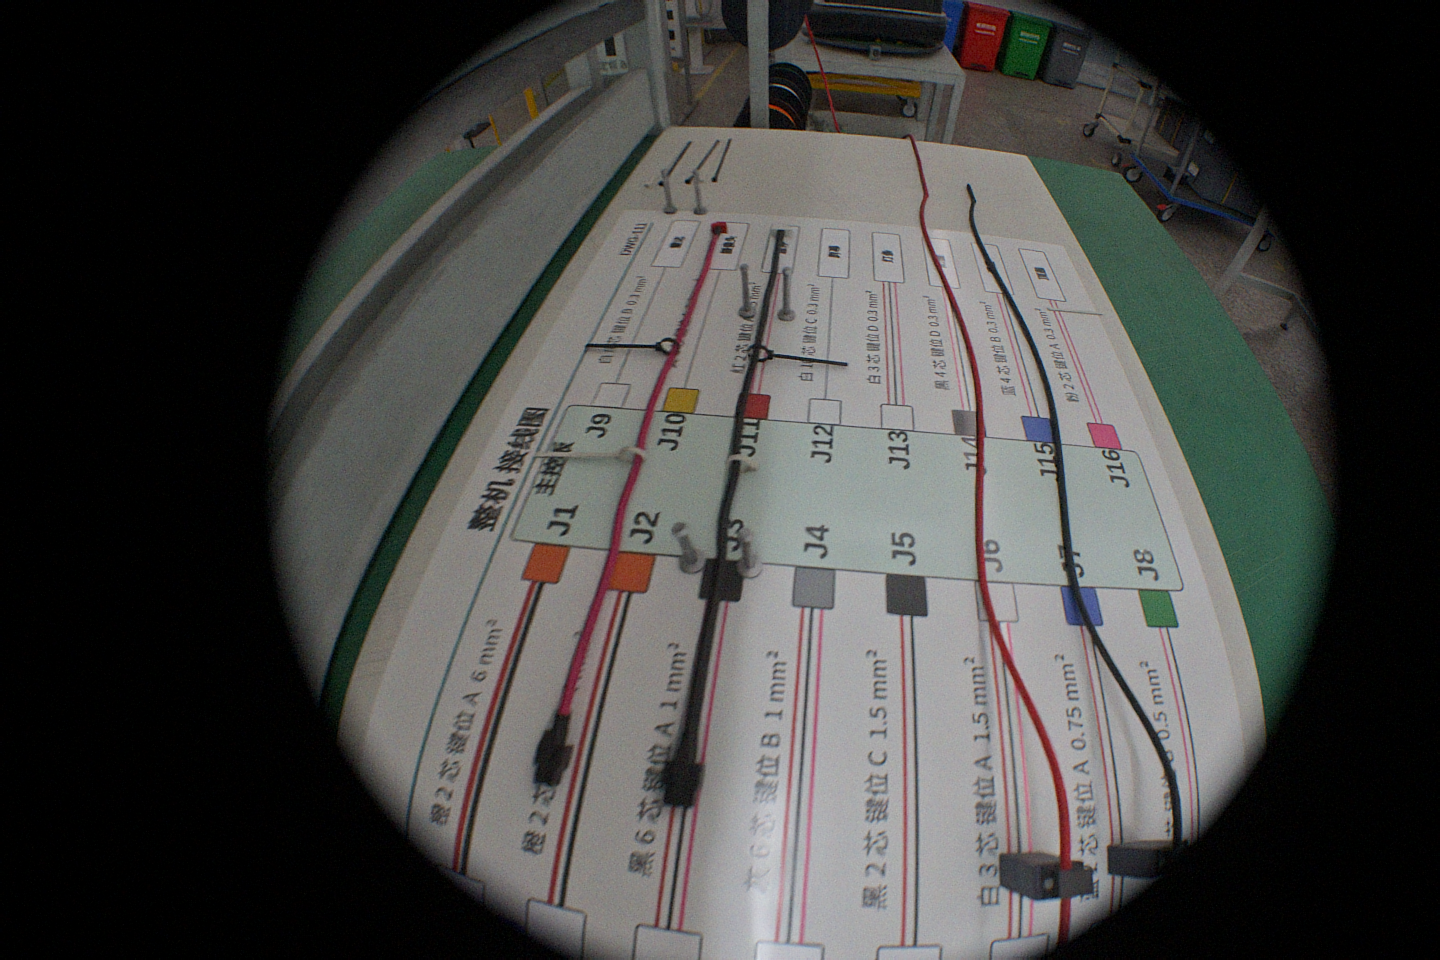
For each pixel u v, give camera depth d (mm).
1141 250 550
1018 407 363
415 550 278
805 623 265
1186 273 529
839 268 457
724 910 188
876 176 581
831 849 204
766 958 177
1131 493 322
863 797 218
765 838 206
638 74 578
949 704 243
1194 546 300
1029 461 334
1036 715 213
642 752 225
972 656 257
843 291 437
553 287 430
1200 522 311
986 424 352
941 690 247
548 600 266
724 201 529
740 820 210
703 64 3577
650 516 299
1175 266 536
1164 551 297
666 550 286
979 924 185
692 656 252
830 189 554
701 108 2892
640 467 315
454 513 294
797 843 206
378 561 287
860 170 590
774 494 311
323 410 232
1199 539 303
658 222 498
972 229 512
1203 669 253
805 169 585
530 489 306
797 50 1755
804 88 1050
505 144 486
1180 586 283
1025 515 309
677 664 250
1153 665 255
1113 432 353
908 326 412
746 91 3124
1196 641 262
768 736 232
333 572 236
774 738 232
